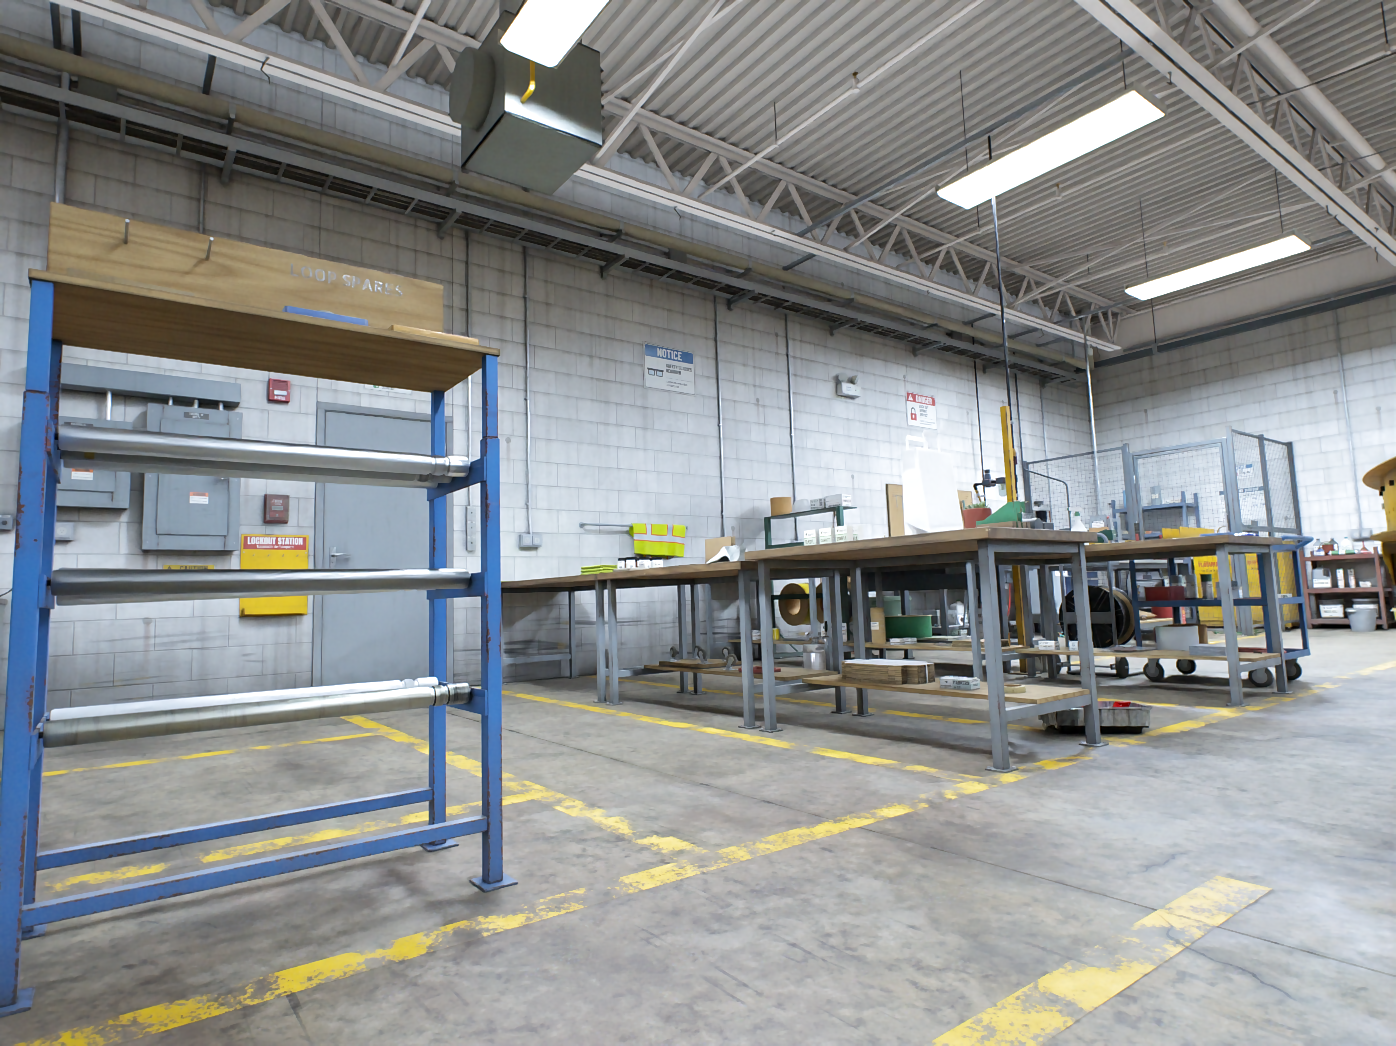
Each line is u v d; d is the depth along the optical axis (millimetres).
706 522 7699
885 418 9500
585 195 7253
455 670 6080
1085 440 12383
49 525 1647
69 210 1746
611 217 7402
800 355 8733
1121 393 12140
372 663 5730
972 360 10558
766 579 3714
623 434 7229
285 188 5708
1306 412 10247
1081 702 3045
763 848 1951
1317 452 10138
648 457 7368
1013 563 5227
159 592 1511
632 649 7047
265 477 1838
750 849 1946
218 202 5439
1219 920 1450
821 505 7471
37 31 4932
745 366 8223
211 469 1767
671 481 7498
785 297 8138
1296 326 10367
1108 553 4810
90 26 5101
